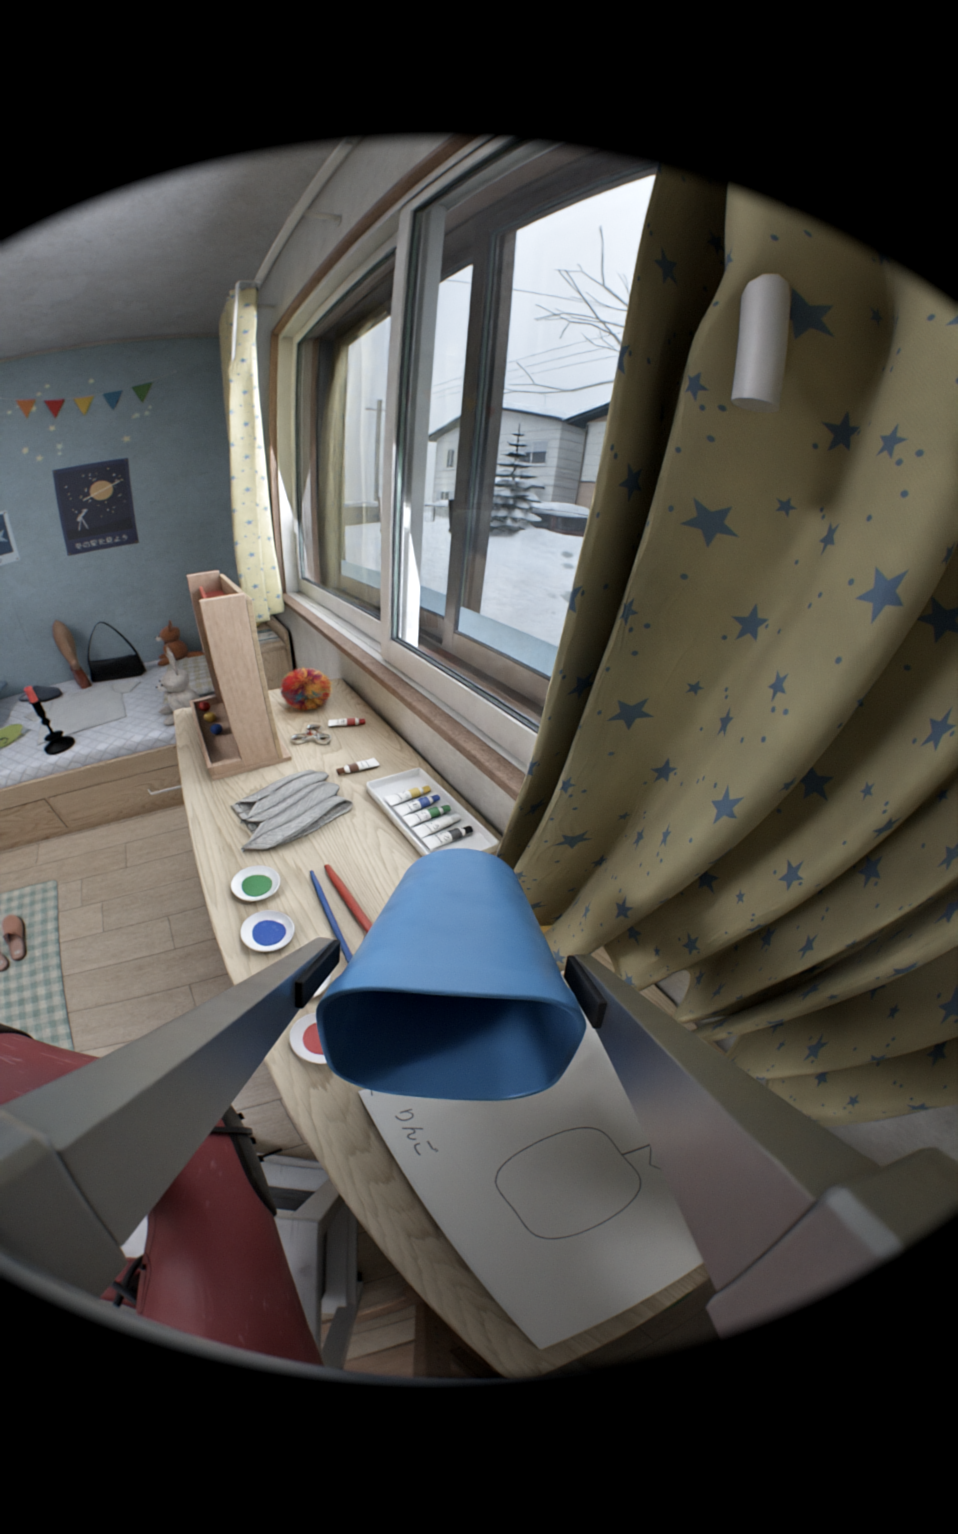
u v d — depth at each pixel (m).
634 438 0.109
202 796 0.634
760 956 0.229
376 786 0.670
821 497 0.104
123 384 1.016
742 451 0.102
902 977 0.139
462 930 0.108
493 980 0.084
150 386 1.085
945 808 0.123
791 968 0.178
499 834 0.601
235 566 1.950
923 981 0.121
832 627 0.100
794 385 0.074
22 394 0.801
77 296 0.423
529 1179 0.214
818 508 0.108
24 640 1.593
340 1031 0.100
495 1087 0.098
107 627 1.809
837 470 0.092
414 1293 0.294
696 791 0.185
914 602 0.072
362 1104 0.284
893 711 0.125
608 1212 0.175
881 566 0.076
